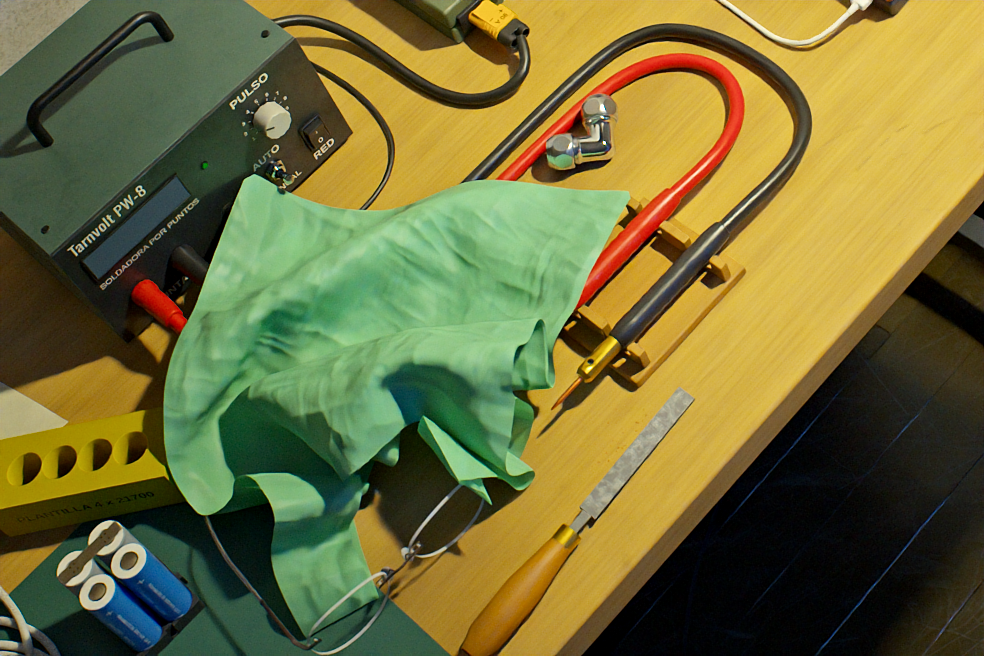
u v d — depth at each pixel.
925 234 1.251
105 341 1.317
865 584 2.008
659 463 1.188
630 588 1.162
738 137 1.323
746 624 2.006
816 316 1.229
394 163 1.363
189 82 1.288
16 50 1.419
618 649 2.014
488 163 1.336
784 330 1.227
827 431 2.119
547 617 1.142
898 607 1.987
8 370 1.317
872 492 2.067
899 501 2.056
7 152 1.280
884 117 1.311
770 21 1.378
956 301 2.186
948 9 1.356
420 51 1.420
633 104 1.356
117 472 1.210
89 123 1.282
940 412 2.108
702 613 2.021
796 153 1.290
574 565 1.158
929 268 2.217
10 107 1.304
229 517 1.217
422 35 1.429
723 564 2.049
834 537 2.045
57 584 1.211
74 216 1.238
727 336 1.232
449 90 1.384
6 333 1.336
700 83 1.356
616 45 1.378
